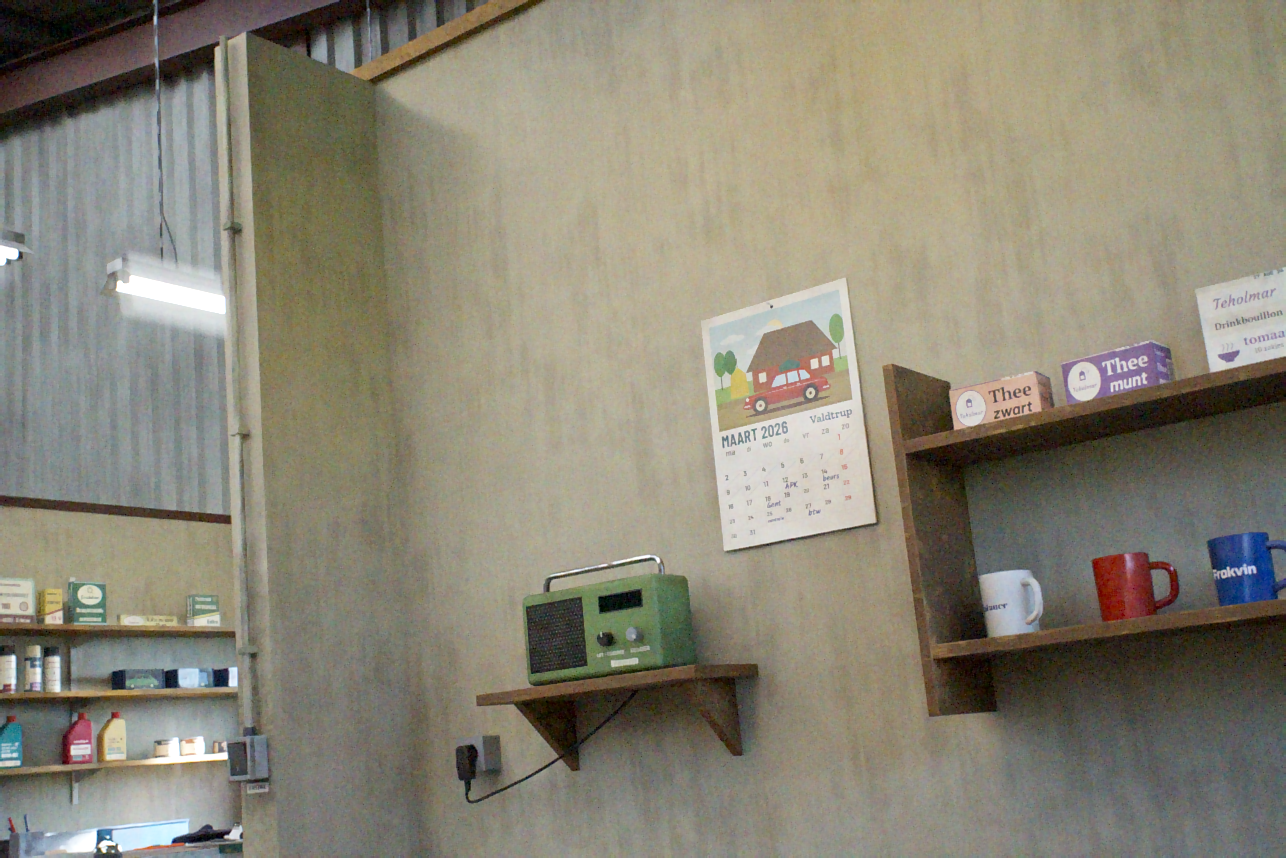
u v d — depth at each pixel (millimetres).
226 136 2972
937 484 2242
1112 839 2127
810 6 2608
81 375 8911
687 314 2692
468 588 2940
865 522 2416
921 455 2194
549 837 2745
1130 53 2246
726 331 2631
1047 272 2285
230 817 6963
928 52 2455
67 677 6442
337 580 2909
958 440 2123
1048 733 2201
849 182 2518
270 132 3010
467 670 2917
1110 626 1961
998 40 2381
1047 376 2185
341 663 2874
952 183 2401
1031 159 2323
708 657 2579
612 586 2525
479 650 2904
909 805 2321
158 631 6609
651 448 2707
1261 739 2022
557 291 2889
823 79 2574
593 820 2688
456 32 3117
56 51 9227
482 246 3026
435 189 3130
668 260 2733
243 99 2989
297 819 2715
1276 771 2006
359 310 3110
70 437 8852
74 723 6257
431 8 7366
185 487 8169
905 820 2322
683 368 2684
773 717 2487
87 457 8721
